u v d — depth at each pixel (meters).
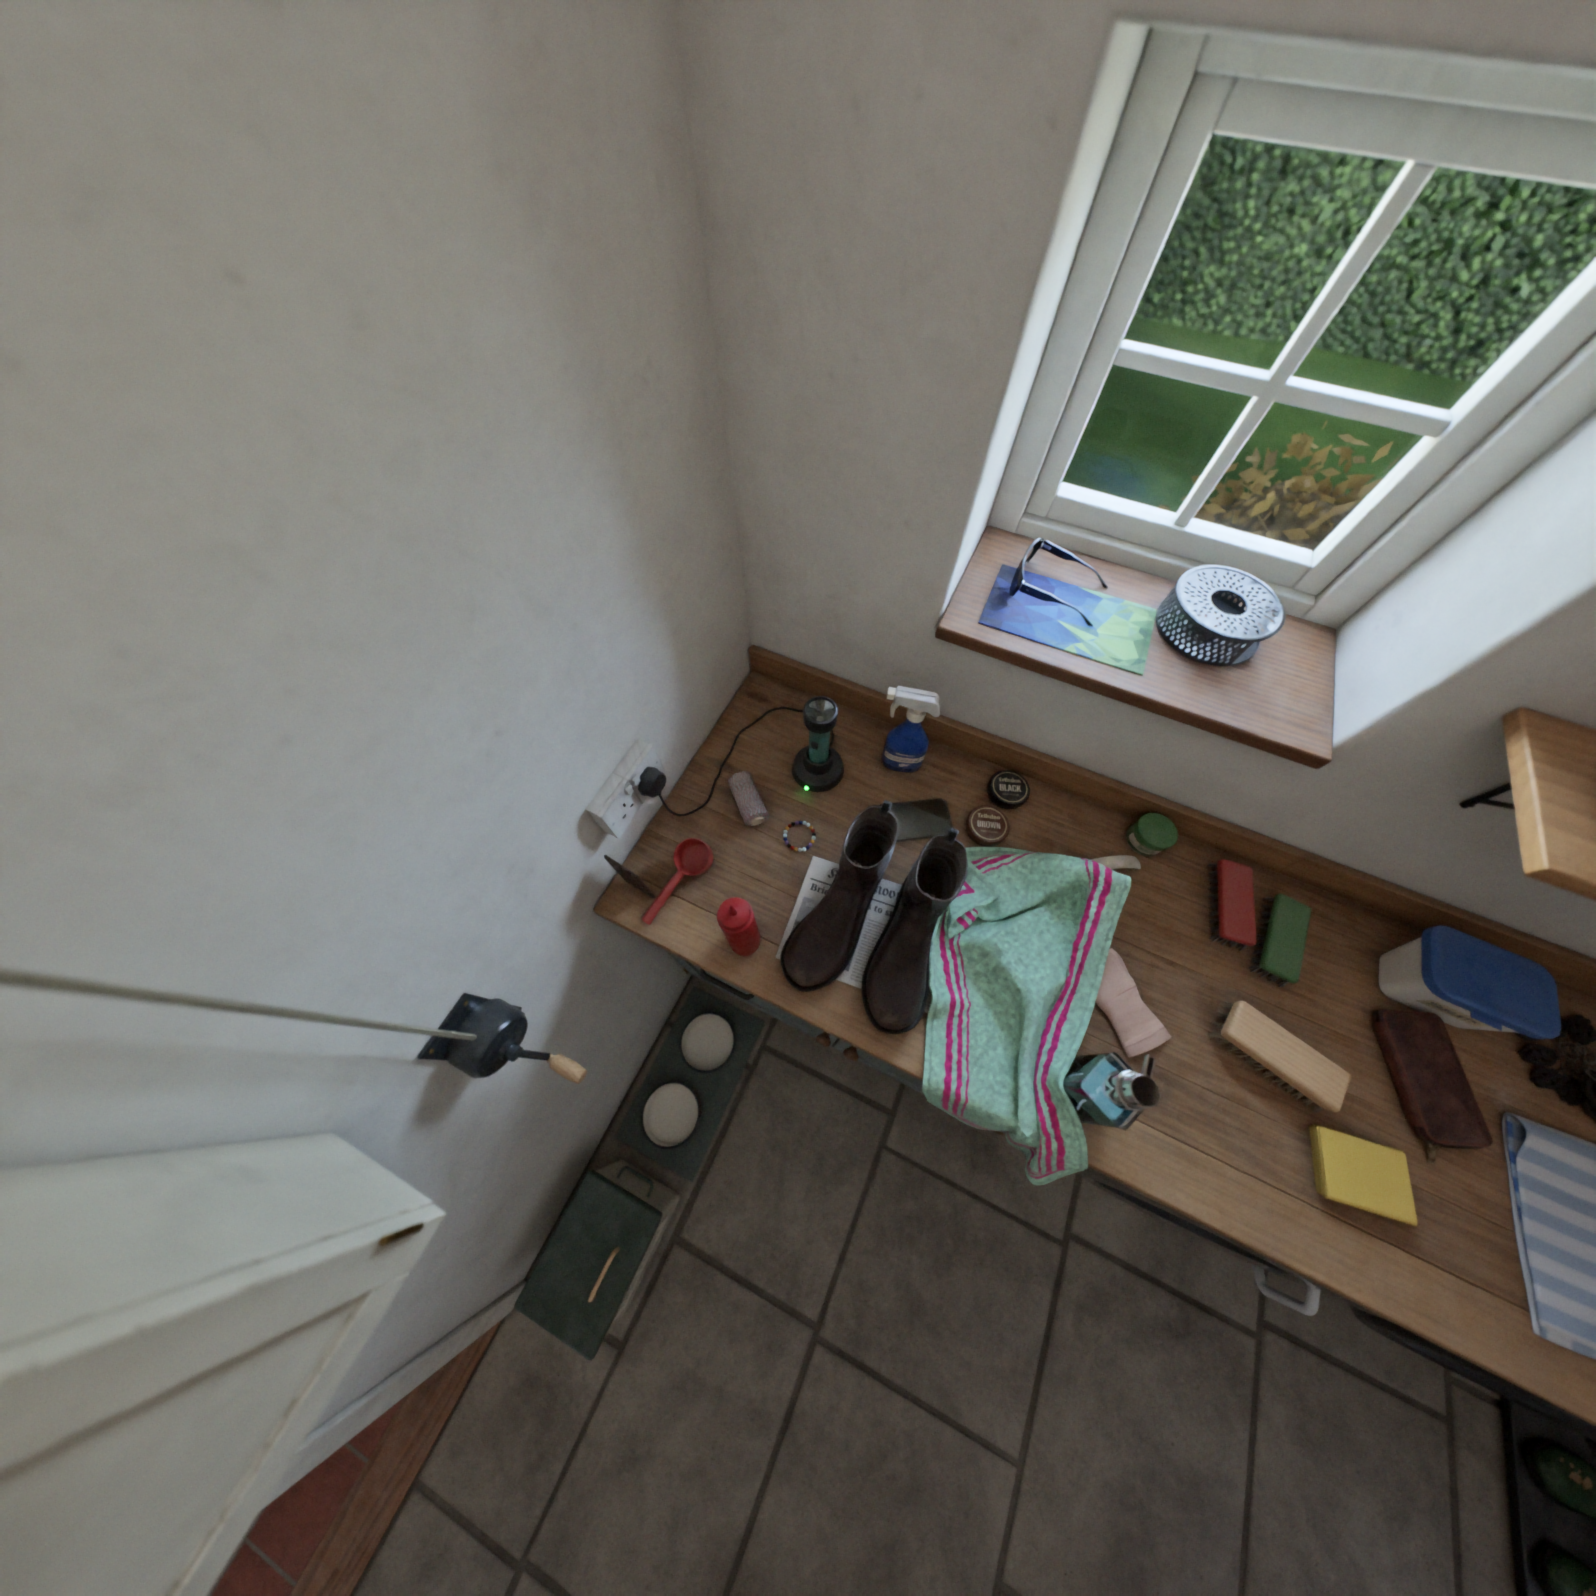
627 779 0.872
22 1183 0.364
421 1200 0.584
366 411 0.393
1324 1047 0.892
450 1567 1.217
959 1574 1.217
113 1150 0.428
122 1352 0.312
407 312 0.392
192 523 0.334
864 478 0.769
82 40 0.244
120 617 0.322
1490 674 0.631
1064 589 0.934
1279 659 0.869
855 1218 1.514
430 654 0.511
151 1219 0.389
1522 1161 0.813
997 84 0.443
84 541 0.298
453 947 0.696
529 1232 1.347
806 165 0.532
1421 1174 0.813
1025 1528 1.249
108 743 0.337
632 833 1.027
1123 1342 1.396
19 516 0.276
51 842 0.331
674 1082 1.603
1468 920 0.921
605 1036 1.305
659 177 0.538
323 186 0.330
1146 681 0.847
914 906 0.850
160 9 0.258
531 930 0.843
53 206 0.253
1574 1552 1.232
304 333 0.347
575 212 0.475
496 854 0.702
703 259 0.633
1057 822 1.075
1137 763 0.985
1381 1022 0.890
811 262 0.593
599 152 0.474
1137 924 0.983
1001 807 1.085
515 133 0.411
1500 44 0.347
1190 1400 1.348
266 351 0.334
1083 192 0.556
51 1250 0.331
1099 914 0.888
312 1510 1.255
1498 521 0.676
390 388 0.401
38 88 0.239
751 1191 1.535
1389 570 0.809
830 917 0.902
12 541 0.277
